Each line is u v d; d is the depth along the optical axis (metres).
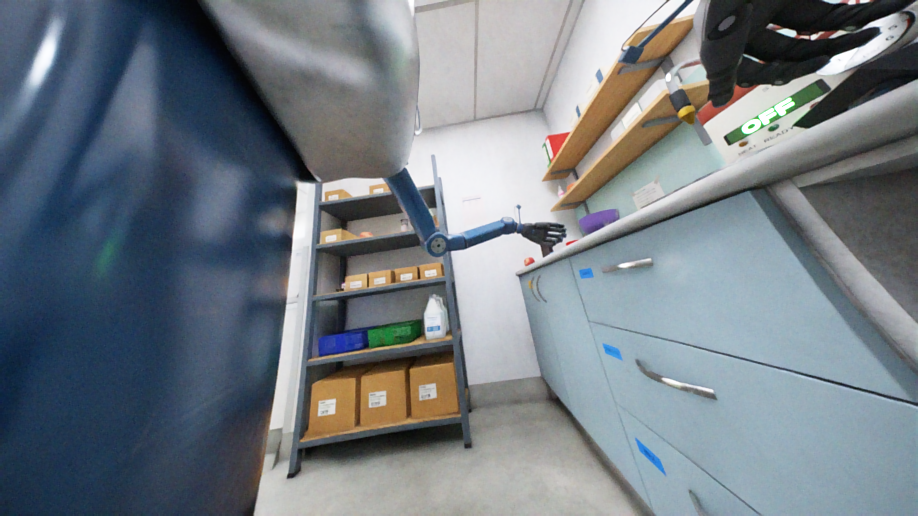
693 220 0.335
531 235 0.993
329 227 1.609
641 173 1.020
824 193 0.250
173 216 0.176
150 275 0.160
